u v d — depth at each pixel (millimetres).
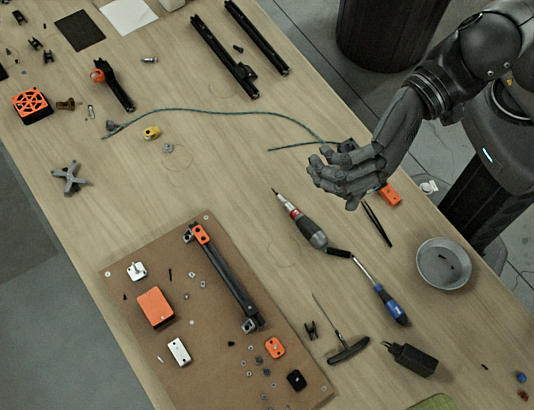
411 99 637
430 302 1109
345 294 1108
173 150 1233
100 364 1881
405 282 1125
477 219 1595
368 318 1089
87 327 1932
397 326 1085
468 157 2307
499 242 1866
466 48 643
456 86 637
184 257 1106
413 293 1116
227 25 1397
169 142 1241
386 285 1120
